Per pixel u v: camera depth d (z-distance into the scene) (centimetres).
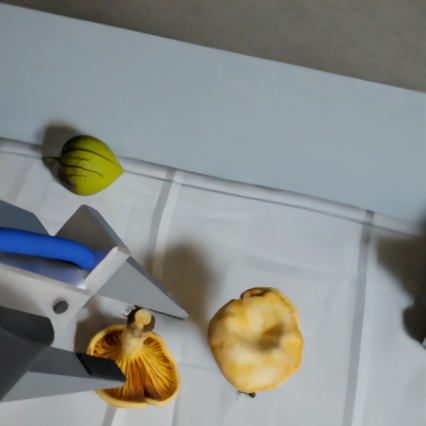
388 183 64.6
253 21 186.5
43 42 71.1
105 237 33.9
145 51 70.8
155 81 69.2
